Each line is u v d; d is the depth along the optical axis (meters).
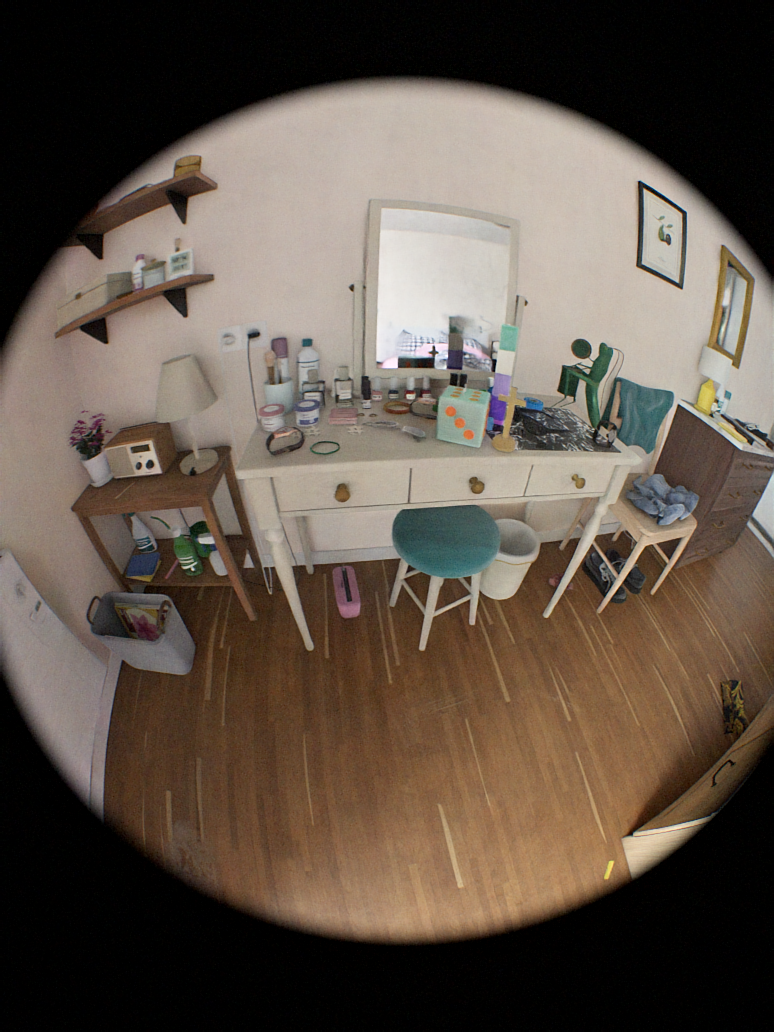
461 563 0.864
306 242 0.681
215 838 0.479
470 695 0.986
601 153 0.462
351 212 0.643
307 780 0.719
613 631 1.163
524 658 1.095
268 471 0.616
